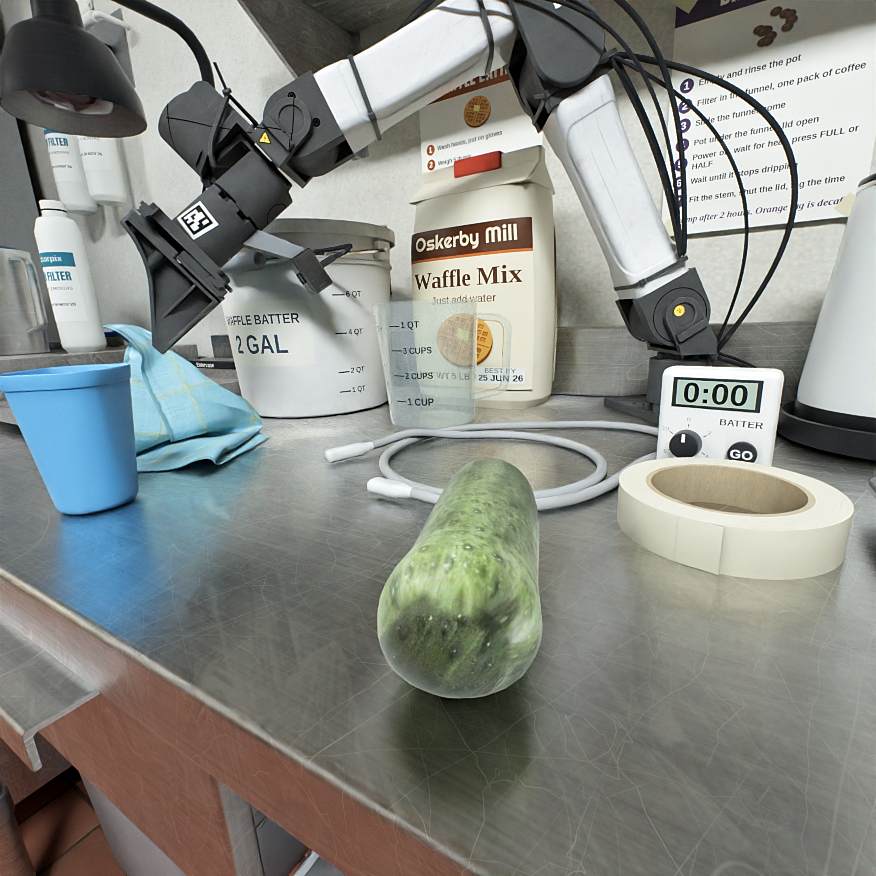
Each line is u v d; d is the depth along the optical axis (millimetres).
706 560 229
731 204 567
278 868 879
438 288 635
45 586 243
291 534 290
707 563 229
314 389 616
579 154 452
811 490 258
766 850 113
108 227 1267
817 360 416
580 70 416
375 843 131
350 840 137
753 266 577
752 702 154
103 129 782
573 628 194
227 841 219
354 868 140
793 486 267
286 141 429
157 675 182
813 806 122
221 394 497
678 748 140
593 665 173
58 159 1145
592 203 472
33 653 287
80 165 1169
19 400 302
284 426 585
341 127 438
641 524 255
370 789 132
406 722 152
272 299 579
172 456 461
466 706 158
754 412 324
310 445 492
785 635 184
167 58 1003
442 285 631
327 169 497
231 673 177
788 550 217
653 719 150
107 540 292
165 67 1012
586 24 407
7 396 303
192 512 330
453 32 426
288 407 622
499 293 591
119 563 263
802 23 500
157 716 191
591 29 408
